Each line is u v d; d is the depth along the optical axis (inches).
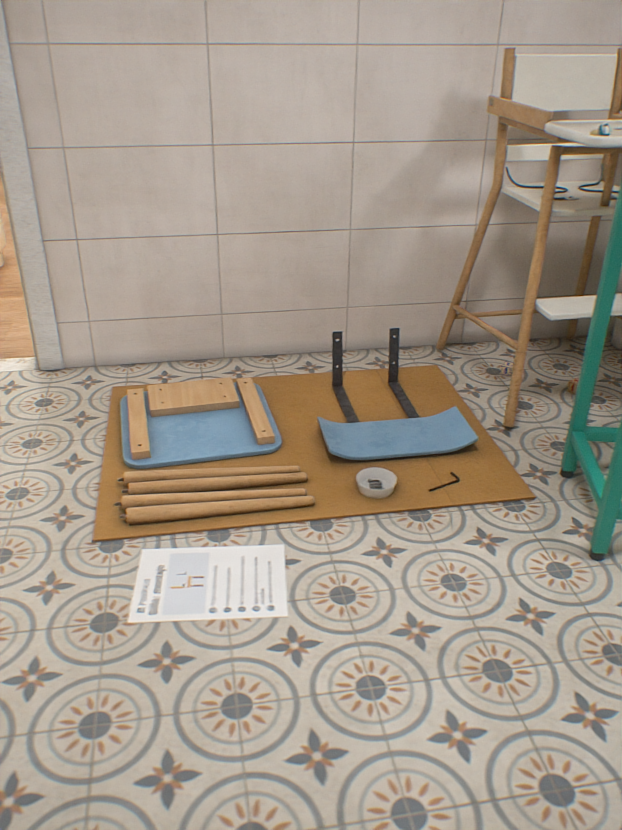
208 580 57.71
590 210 72.22
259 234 86.45
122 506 64.11
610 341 99.36
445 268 92.61
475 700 48.12
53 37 73.26
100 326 88.60
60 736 45.45
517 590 57.15
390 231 89.01
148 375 88.93
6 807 41.44
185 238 85.20
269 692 48.50
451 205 88.73
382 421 77.68
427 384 87.03
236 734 45.70
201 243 85.81
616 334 97.00
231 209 84.48
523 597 56.49
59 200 80.81
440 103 82.72
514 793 42.50
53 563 59.28
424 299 94.20
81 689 48.54
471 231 90.79
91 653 51.21
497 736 45.78
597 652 51.79
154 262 85.95
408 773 43.53
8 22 72.00
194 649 51.62
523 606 55.65
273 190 84.25
